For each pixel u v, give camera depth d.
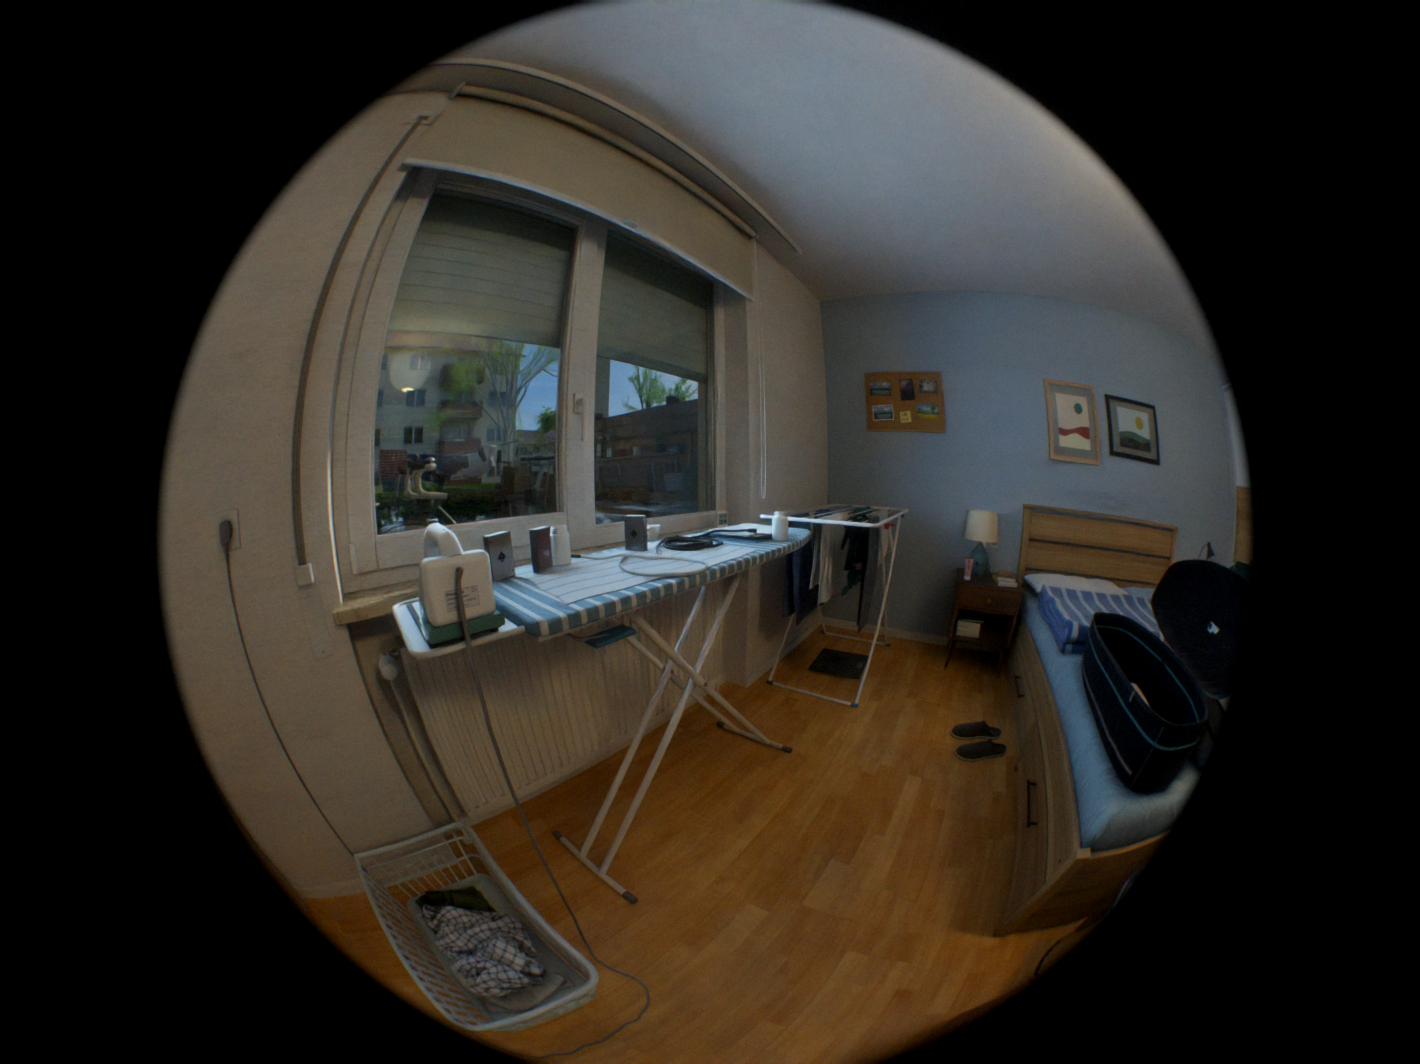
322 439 0.436
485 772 0.793
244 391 0.221
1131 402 1.021
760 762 1.297
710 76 0.454
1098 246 0.515
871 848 0.790
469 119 0.340
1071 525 1.497
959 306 1.745
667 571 0.768
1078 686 0.671
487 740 0.811
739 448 1.734
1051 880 0.238
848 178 0.970
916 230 1.229
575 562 0.847
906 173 0.819
